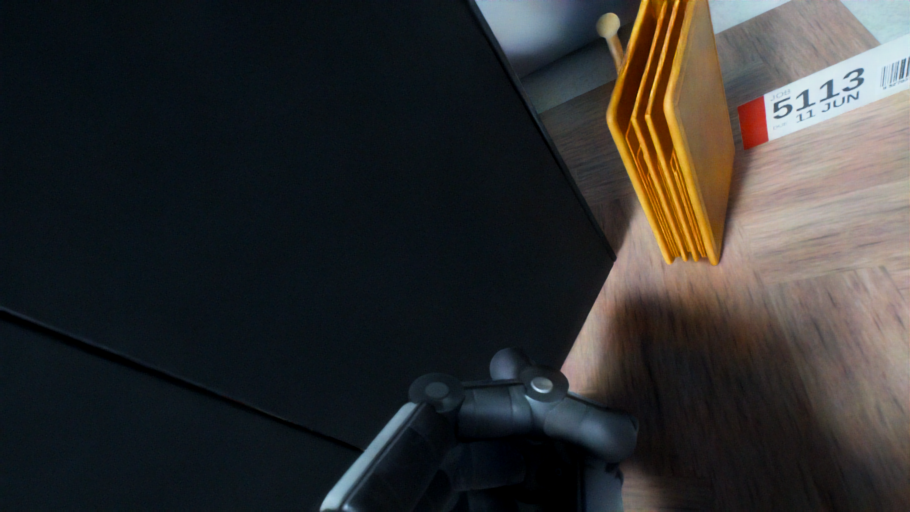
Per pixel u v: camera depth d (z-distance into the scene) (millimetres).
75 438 107
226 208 119
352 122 139
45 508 105
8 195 91
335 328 149
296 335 140
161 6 102
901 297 185
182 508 127
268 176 125
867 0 278
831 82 231
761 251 228
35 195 94
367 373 162
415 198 161
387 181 152
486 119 177
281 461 145
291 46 122
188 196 113
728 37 328
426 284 173
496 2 416
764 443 184
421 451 114
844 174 226
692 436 200
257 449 139
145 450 117
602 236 258
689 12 184
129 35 99
